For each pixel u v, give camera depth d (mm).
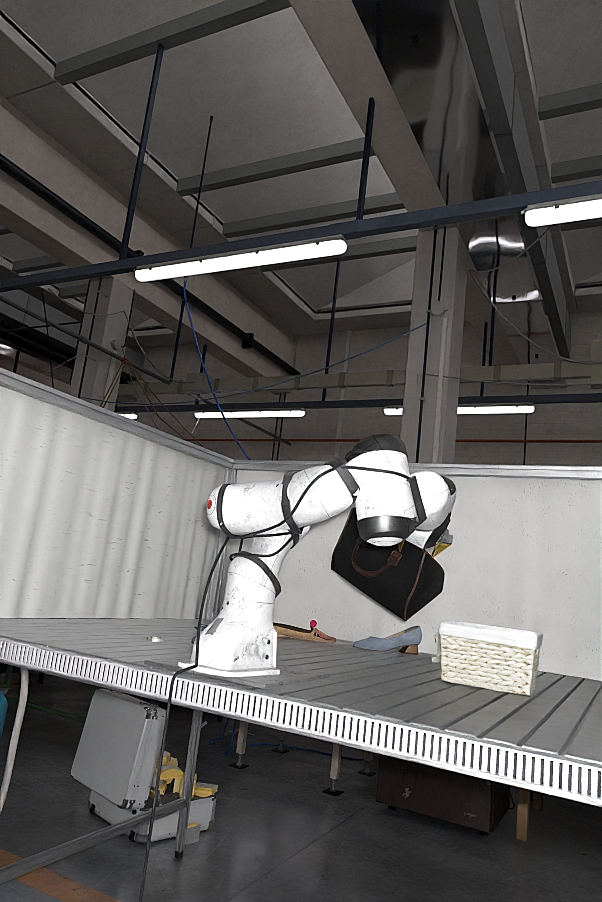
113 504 2291
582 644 2139
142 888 1145
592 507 2216
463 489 2433
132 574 2375
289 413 7601
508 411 6466
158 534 2504
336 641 2408
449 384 4884
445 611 2364
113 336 6758
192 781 2633
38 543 2012
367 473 1229
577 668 2131
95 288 6847
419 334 5038
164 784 2880
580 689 1785
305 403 7548
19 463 1943
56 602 2079
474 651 1592
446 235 5128
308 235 3840
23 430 1954
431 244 5170
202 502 2758
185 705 1270
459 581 2364
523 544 2287
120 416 2250
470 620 2314
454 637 1613
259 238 4005
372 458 1236
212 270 4151
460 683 1592
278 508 1313
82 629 1838
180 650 1626
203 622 2571
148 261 4401
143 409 8663
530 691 1527
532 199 3259
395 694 1324
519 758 951
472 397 6660
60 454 2081
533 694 1569
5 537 1904
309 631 2297
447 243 5108
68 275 4745
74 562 2142
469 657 1591
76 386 6638
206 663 1286
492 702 1409
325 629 2551
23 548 1953
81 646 1492
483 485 2401
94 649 1468
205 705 1205
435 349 4950
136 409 8720
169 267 4274
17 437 1936
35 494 1990
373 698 1269
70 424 2114
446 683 1585
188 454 2646
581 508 2234
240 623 1340
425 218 3510
